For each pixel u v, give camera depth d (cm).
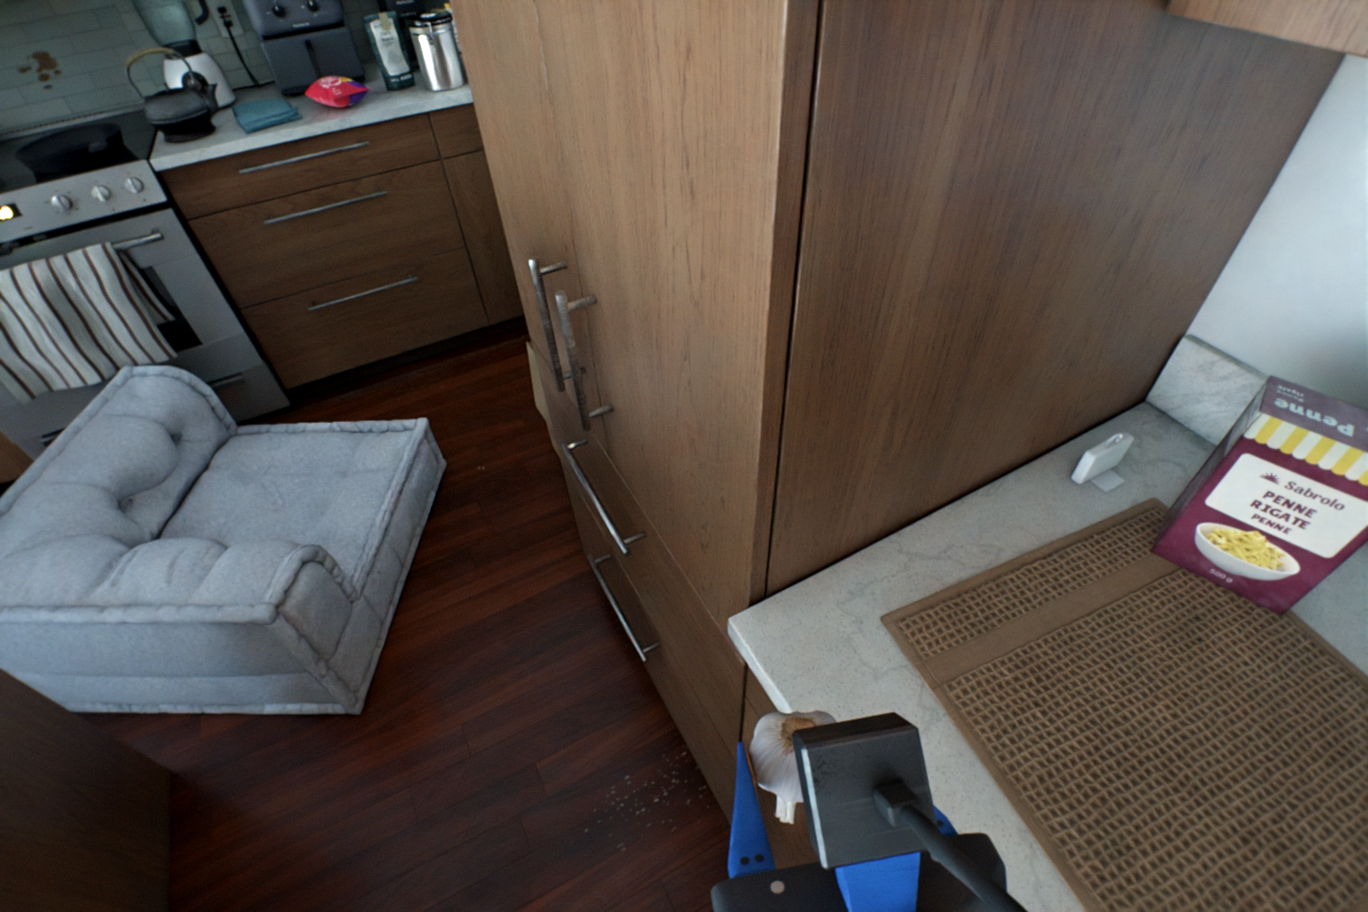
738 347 44.1
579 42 49.1
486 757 141.0
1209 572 60.6
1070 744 51.1
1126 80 41.1
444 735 144.8
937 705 54.3
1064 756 50.5
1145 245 56.1
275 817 133.1
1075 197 46.5
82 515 140.3
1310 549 53.1
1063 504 69.2
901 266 42.0
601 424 91.8
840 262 39.0
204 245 183.0
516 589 172.2
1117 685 54.4
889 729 22.0
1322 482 49.7
